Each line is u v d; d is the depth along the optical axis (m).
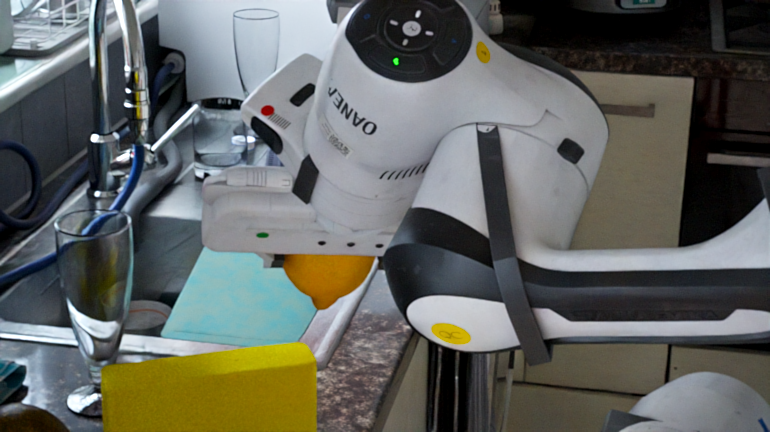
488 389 2.127
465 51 0.811
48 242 1.886
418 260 0.805
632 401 3.164
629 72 2.943
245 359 1.355
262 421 1.355
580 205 0.852
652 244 3.044
